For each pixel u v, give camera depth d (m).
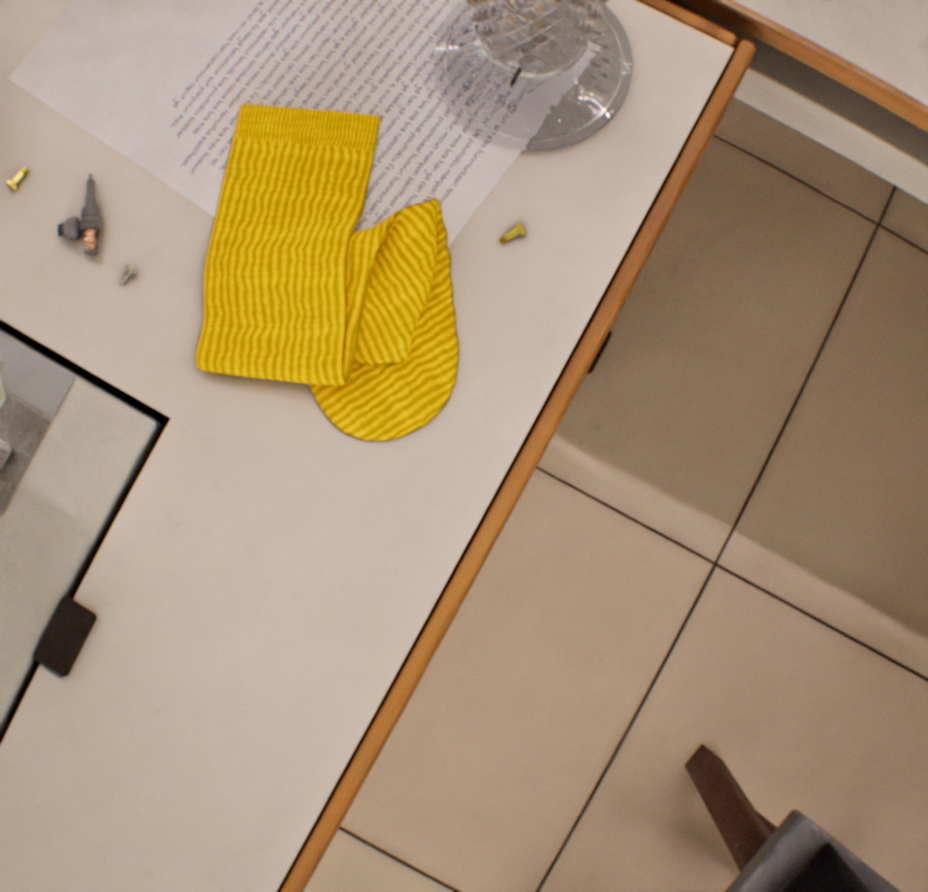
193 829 0.555
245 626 0.568
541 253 0.589
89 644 0.568
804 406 1.331
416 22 0.609
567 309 0.585
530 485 1.326
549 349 0.583
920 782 1.268
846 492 1.317
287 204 0.591
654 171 0.594
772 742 1.280
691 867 1.263
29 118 0.608
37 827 0.556
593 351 0.584
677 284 1.354
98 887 0.551
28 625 0.570
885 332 1.341
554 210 0.592
